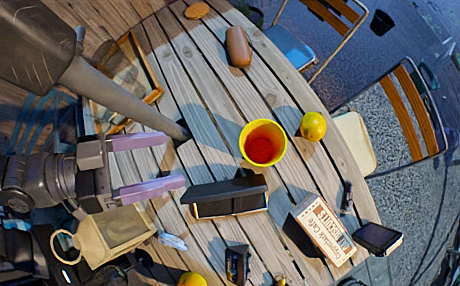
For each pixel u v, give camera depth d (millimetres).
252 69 440
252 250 361
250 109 421
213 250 374
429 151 310
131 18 772
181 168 420
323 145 388
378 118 1037
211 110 435
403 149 949
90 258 205
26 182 93
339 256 271
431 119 893
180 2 548
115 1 592
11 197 71
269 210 374
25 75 59
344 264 312
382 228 255
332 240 283
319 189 367
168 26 523
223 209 382
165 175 423
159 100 464
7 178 71
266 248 357
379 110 1039
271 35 719
